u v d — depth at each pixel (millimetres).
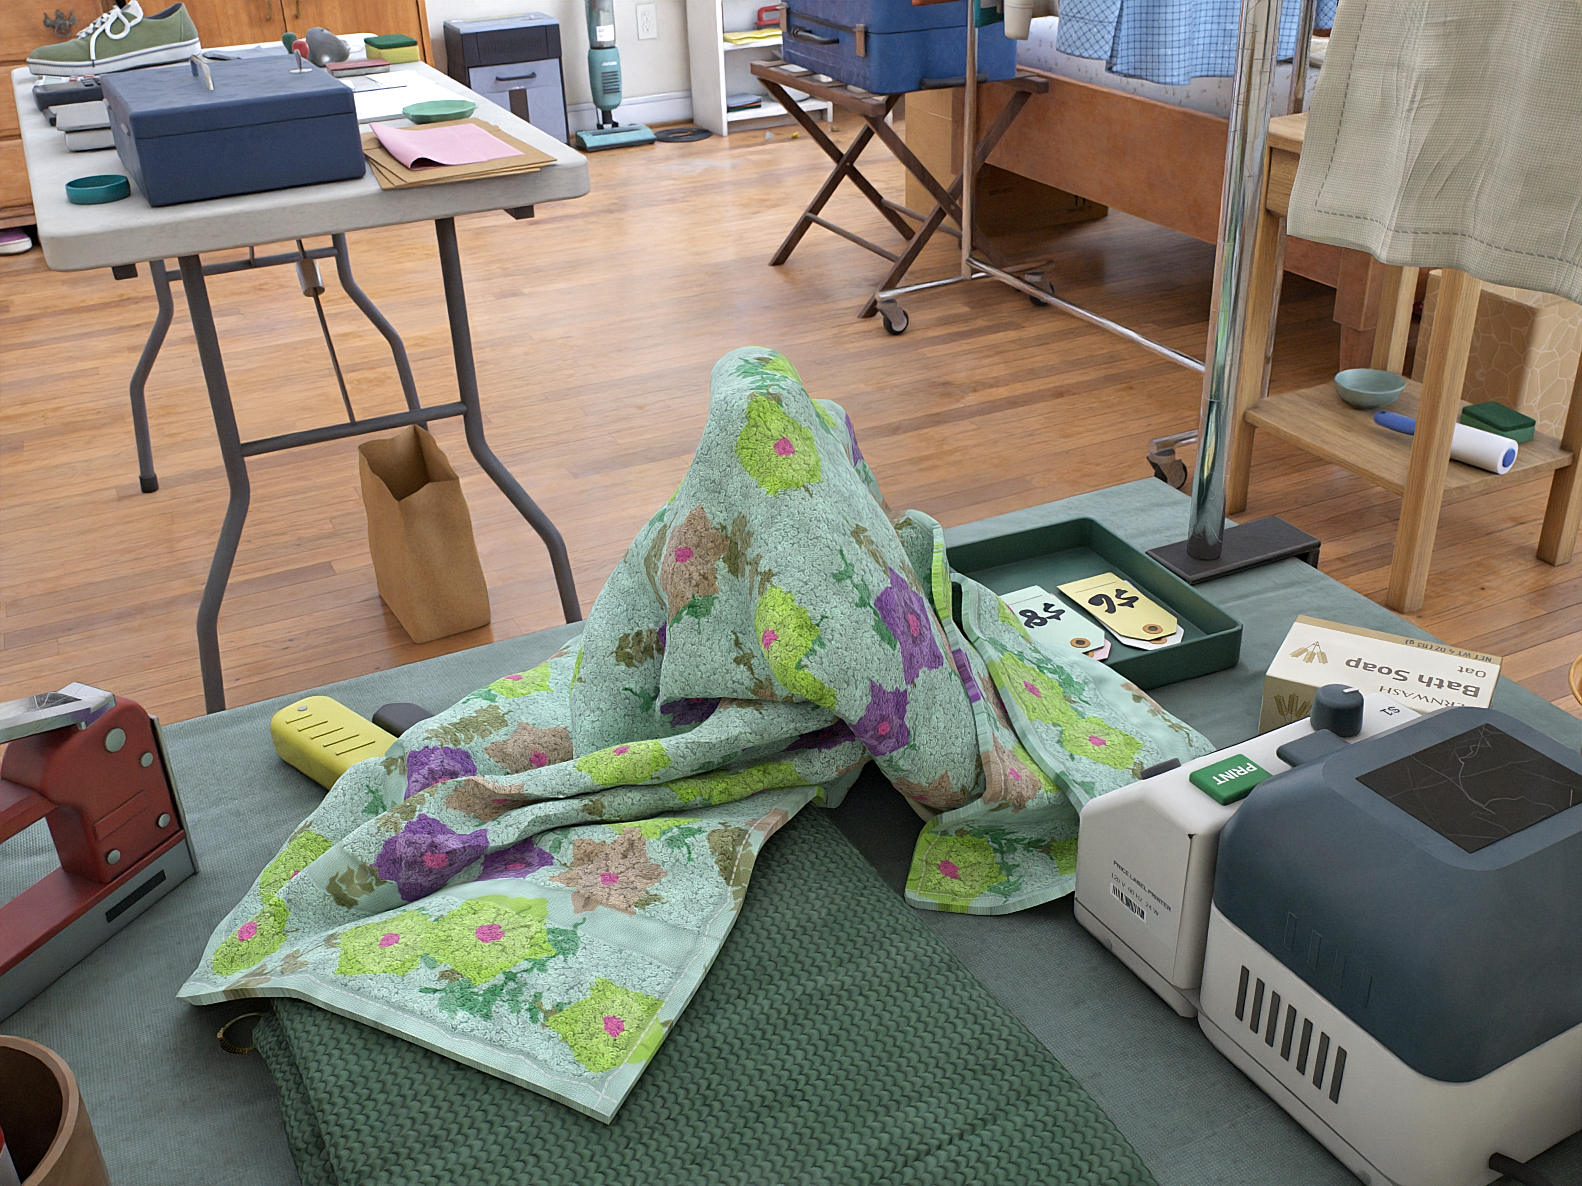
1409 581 2253
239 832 674
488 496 2768
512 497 2107
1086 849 573
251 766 719
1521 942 433
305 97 1701
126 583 2517
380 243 4299
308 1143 487
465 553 2286
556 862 574
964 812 614
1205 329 3421
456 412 2047
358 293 2808
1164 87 3243
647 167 4998
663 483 2791
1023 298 3661
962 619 682
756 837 567
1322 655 707
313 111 1710
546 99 5095
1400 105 646
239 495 1963
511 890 555
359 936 540
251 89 1729
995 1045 507
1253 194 756
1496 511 2570
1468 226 630
